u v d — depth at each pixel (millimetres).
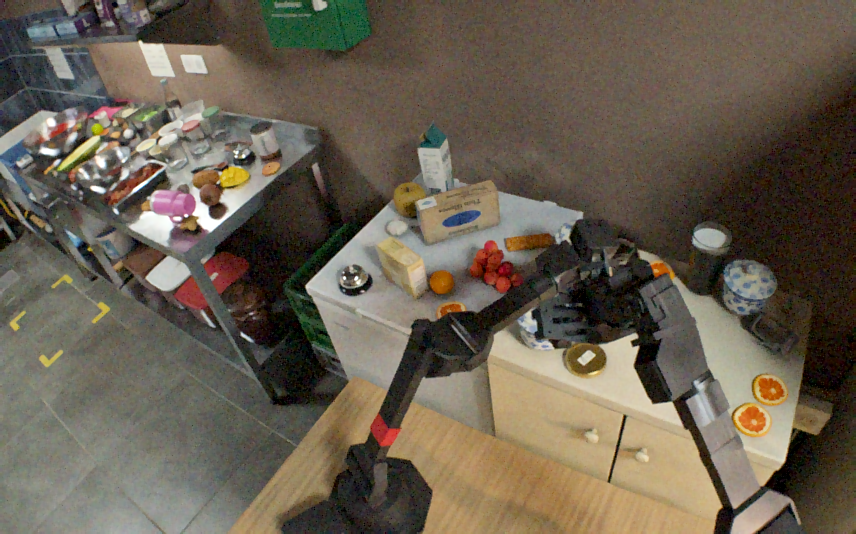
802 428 1010
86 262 2946
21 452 2220
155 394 2389
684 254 1475
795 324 1013
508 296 895
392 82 1691
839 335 1303
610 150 1408
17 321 2978
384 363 1518
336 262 1525
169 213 1731
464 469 1068
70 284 3159
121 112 2538
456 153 1739
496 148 1633
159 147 2217
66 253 3197
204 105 2405
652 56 1172
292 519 982
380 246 1370
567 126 1439
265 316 2174
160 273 2468
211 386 2379
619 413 1005
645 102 1259
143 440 2201
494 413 1283
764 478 875
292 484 1098
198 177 1887
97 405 2385
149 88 2607
